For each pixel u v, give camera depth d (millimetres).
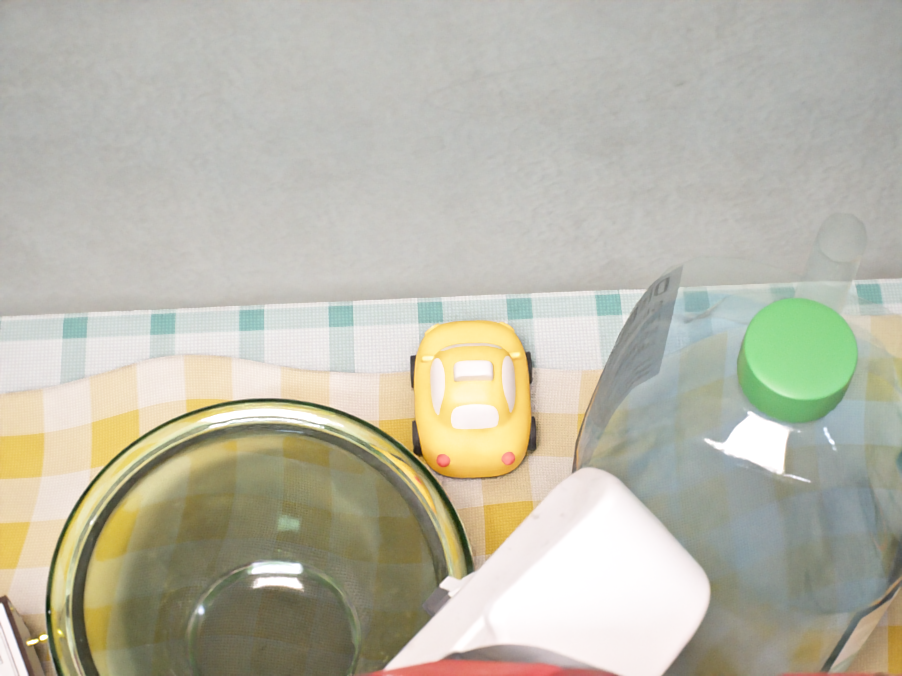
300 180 1076
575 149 1061
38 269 1150
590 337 960
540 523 612
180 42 953
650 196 1110
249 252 1145
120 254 1139
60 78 974
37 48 949
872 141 1067
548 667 475
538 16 949
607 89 1010
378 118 1024
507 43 968
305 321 964
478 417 893
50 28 935
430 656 560
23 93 984
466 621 592
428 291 1200
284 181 1076
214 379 947
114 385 945
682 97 1020
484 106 1019
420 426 909
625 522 566
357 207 1105
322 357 954
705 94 1018
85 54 957
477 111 1023
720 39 973
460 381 893
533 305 968
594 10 947
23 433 933
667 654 567
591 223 1135
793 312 680
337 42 960
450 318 965
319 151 1050
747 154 1074
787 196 1117
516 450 904
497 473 912
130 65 968
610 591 561
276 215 1109
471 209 1114
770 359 671
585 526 560
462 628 590
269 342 958
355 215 1113
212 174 1065
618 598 562
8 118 1004
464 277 1187
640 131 1048
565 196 1106
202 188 1078
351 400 941
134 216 1101
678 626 568
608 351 956
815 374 669
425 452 909
